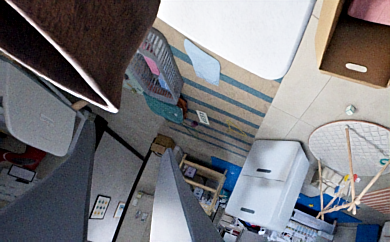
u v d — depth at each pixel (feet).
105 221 13.029
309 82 3.175
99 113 8.215
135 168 14.315
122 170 12.707
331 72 2.133
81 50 0.365
